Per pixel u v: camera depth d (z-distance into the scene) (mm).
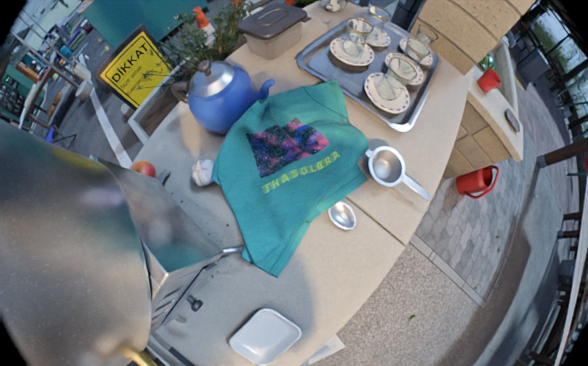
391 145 354
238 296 304
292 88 381
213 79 256
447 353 793
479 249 960
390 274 965
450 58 475
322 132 332
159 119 789
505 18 171
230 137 315
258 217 319
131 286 97
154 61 830
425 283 941
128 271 100
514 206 1007
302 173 313
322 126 338
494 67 639
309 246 321
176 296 195
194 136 363
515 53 1595
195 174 306
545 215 954
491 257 937
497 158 594
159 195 257
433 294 921
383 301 933
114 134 1177
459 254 964
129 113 1153
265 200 320
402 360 823
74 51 1814
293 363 273
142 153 360
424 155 350
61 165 67
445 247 980
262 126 315
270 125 324
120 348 65
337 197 325
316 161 324
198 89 257
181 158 355
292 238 319
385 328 893
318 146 329
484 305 852
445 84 392
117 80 699
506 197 1027
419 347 837
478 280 910
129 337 78
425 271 957
